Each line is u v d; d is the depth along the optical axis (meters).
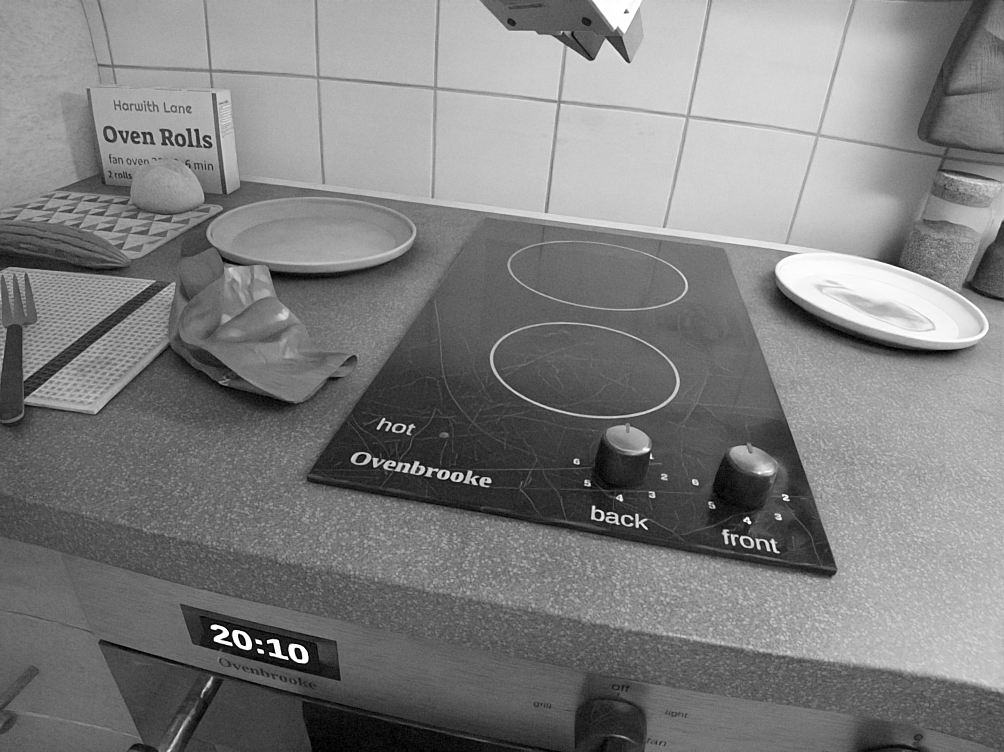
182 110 0.756
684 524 0.348
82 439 0.376
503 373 0.470
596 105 0.748
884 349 0.571
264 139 0.837
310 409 0.422
